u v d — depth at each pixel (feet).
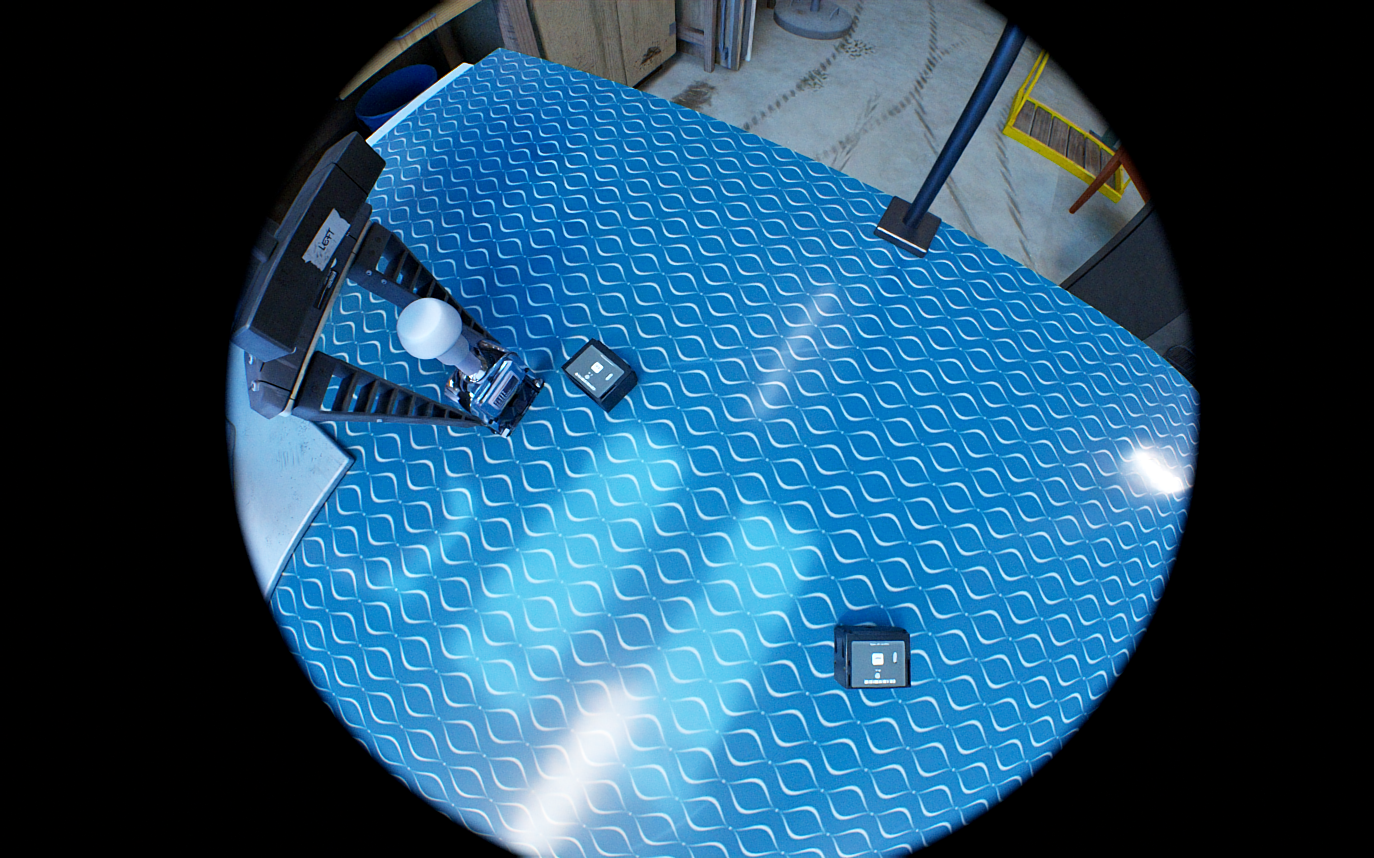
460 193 1.494
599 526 1.105
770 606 1.050
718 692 0.978
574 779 0.895
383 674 0.948
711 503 1.134
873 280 1.402
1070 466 1.197
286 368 0.632
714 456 1.179
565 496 1.129
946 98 6.153
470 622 1.009
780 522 1.123
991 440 1.219
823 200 1.520
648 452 1.177
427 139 1.607
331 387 1.213
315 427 1.136
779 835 0.861
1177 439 1.240
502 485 1.133
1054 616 1.046
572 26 4.081
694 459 1.174
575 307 1.331
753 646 1.017
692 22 5.750
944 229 1.498
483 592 1.036
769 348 1.301
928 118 5.921
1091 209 5.470
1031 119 6.009
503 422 1.185
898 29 6.914
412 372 1.239
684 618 1.035
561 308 1.328
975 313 1.373
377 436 1.166
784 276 1.395
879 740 0.943
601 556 1.079
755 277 1.390
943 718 0.960
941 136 5.782
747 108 5.794
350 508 1.091
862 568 1.087
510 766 0.896
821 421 1.224
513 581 1.049
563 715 0.946
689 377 1.259
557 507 1.118
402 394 0.876
